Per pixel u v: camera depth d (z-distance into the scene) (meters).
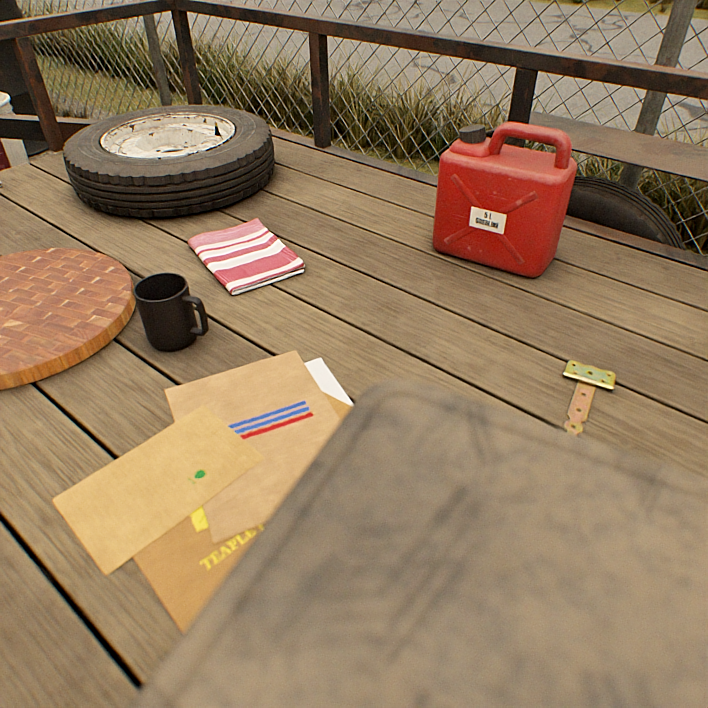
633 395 0.863
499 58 1.197
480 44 1.209
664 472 0.396
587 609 0.327
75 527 0.696
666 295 1.067
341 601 0.332
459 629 0.319
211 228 1.294
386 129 2.940
